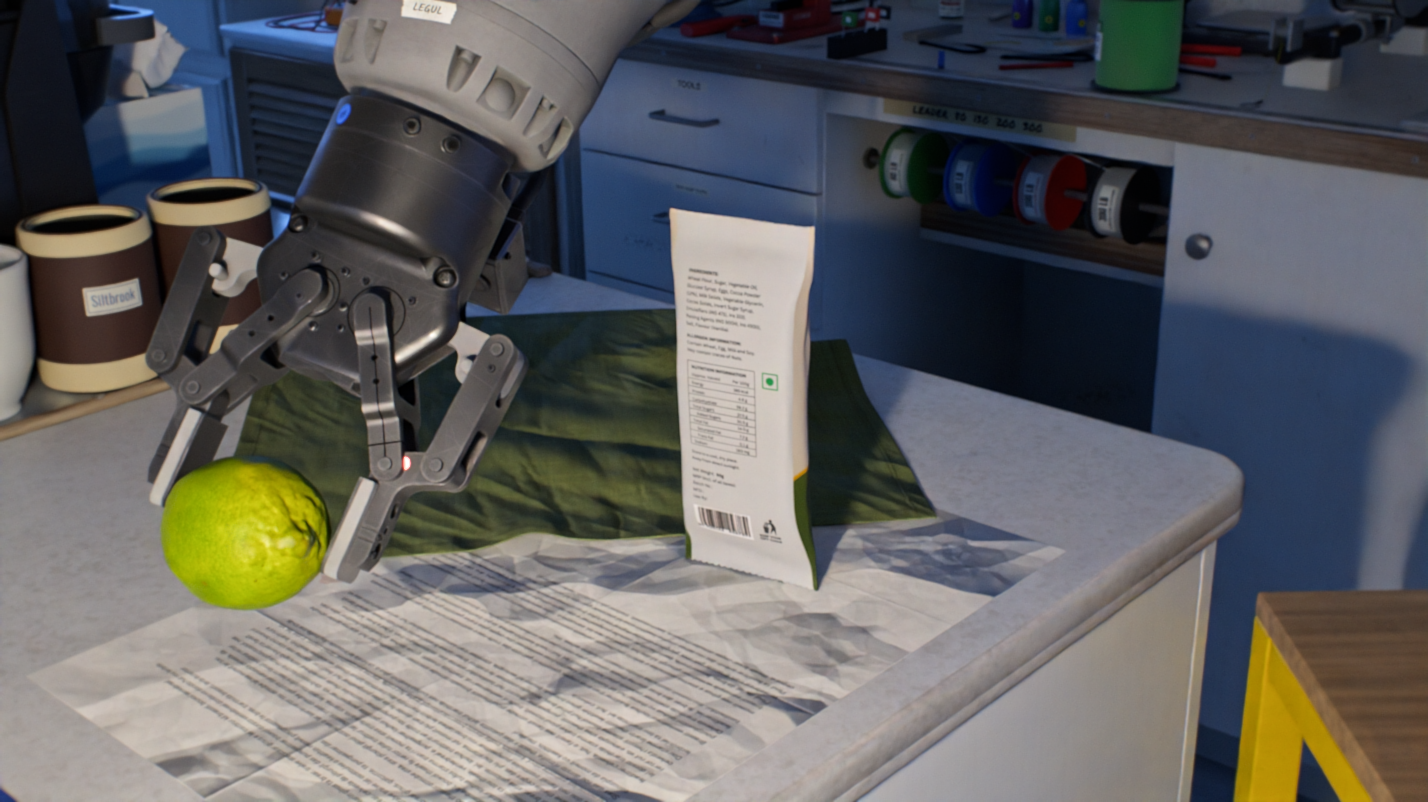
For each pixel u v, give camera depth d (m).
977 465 0.985
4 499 0.960
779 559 0.842
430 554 0.884
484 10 0.606
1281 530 2.058
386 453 0.612
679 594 0.840
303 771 0.699
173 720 0.738
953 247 2.707
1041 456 0.996
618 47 0.653
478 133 0.627
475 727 0.729
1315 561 2.039
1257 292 1.992
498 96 0.615
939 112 2.245
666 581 0.853
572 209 2.846
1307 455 2.007
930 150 2.403
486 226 0.633
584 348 1.182
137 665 0.783
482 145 0.622
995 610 0.821
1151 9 2.016
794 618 0.815
